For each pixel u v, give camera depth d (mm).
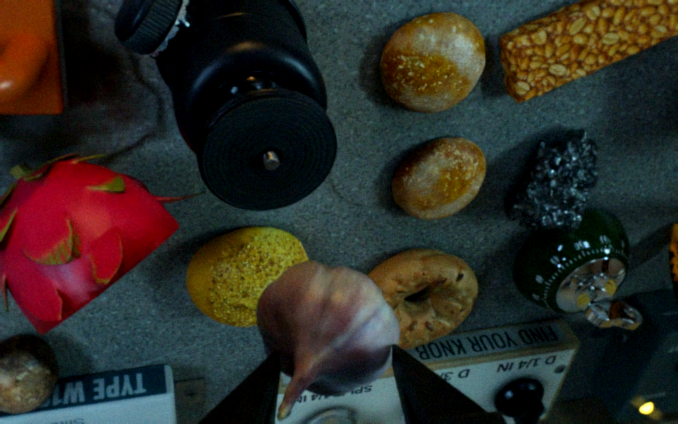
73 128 366
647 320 572
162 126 379
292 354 273
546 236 496
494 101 428
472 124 434
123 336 467
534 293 511
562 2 397
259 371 259
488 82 418
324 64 382
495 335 559
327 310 268
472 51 382
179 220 421
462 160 430
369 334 271
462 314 505
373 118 412
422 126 425
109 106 364
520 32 392
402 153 434
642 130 476
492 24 394
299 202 437
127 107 367
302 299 271
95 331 458
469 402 232
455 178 433
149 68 357
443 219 478
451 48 376
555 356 563
